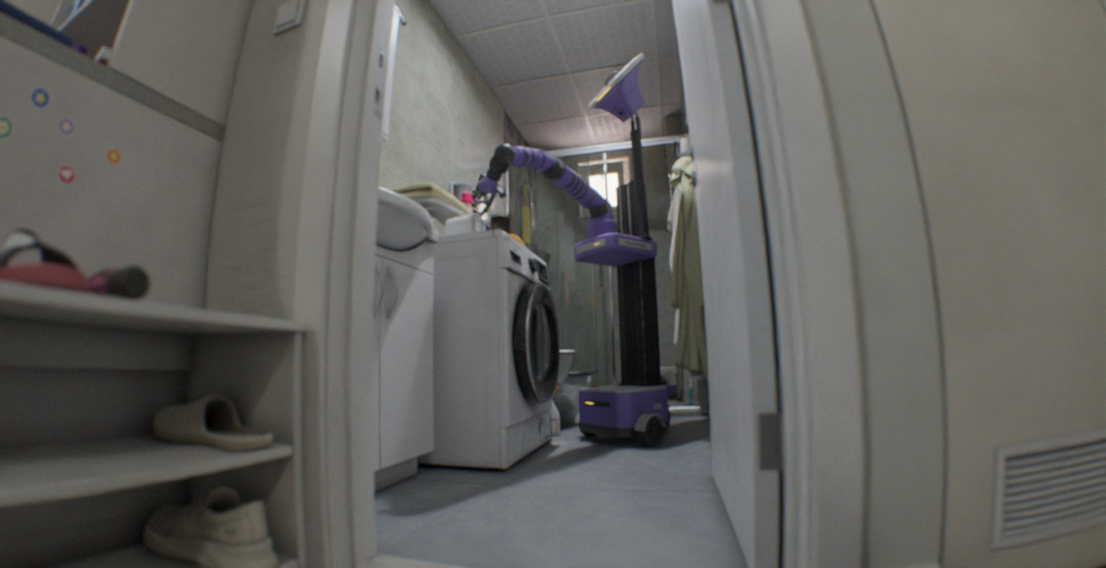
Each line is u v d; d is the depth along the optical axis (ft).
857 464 1.732
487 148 10.412
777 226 2.130
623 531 3.166
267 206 2.788
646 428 6.247
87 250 2.046
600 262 7.343
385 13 3.154
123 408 2.206
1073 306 1.558
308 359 2.489
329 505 2.394
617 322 13.241
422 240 4.916
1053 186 1.637
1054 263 1.609
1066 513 1.443
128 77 2.234
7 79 1.487
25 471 1.186
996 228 1.712
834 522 1.724
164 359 2.436
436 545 2.950
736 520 2.826
